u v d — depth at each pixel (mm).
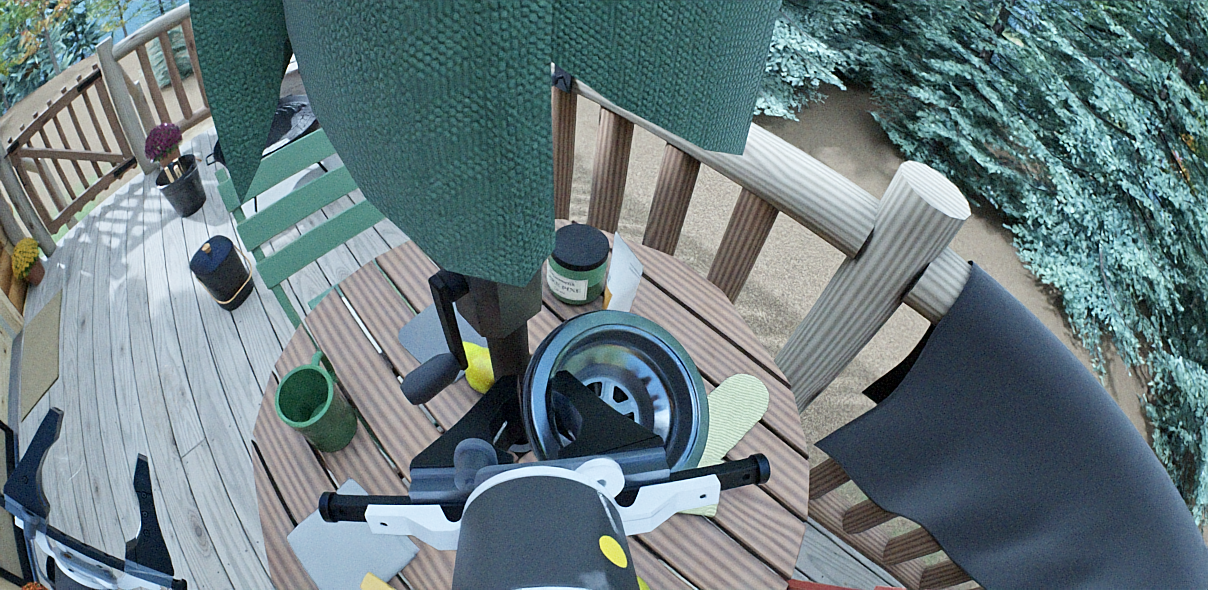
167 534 792
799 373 819
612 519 127
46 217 1162
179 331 1253
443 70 88
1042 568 524
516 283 133
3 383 637
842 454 851
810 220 651
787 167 648
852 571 1075
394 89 92
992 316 495
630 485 158
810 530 1162
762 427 594
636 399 280
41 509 78
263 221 692
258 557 879
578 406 202
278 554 387
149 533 155
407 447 515
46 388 834
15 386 721
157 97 1636
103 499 739
